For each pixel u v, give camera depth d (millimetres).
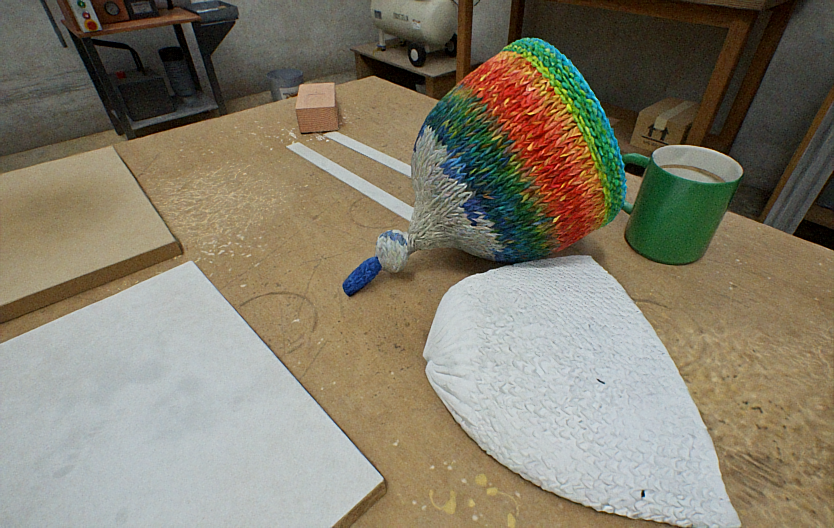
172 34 2854
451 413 302
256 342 355
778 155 2132
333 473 274
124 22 2356
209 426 298
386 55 3266
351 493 264
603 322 346
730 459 297
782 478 287
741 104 2053
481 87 335
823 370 352
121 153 658
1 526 251
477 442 285
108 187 545
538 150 317
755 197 2192
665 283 432
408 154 652
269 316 402
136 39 2743
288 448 286
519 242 366
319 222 517
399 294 423
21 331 389
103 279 433
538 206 337
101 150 625
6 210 506
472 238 377
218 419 302
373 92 857
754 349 369
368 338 381
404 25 3009
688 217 414
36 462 280
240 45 3152
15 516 255
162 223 485
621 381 303
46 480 271
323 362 362
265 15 3170
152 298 394
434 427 317
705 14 1643
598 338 330
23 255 442
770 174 2189
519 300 344
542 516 271
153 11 2430
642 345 336
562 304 351
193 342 355
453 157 341
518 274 385
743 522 267
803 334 381
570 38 2647
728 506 257
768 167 2183
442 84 3006
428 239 401
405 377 350
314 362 362
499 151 324
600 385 297
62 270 424
